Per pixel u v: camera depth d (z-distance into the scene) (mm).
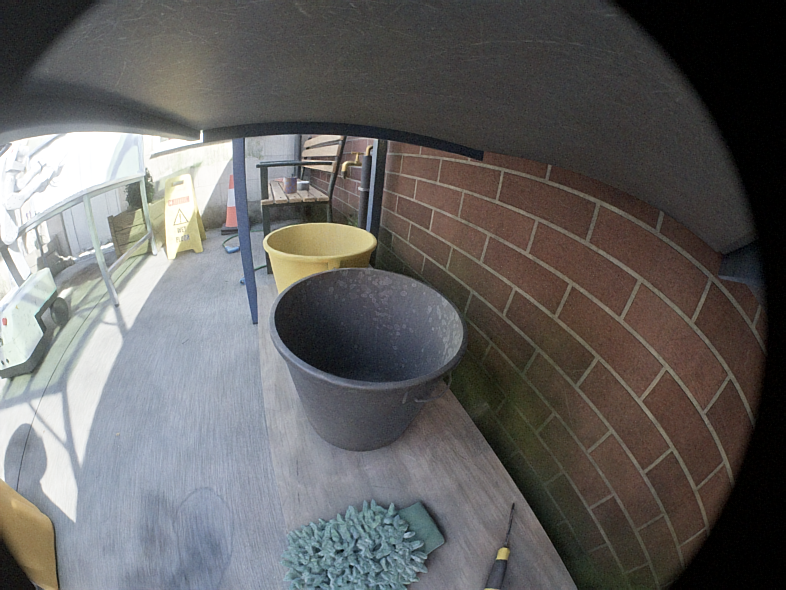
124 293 1176
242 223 775
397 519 328
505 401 512
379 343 606
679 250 122
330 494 389
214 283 1296
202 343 903
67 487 291
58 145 640
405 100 137
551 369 388
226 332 970
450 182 573
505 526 318
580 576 187
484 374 577
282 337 410
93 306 1042
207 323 1007
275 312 384
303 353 524
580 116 59
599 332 284
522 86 61
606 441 256
